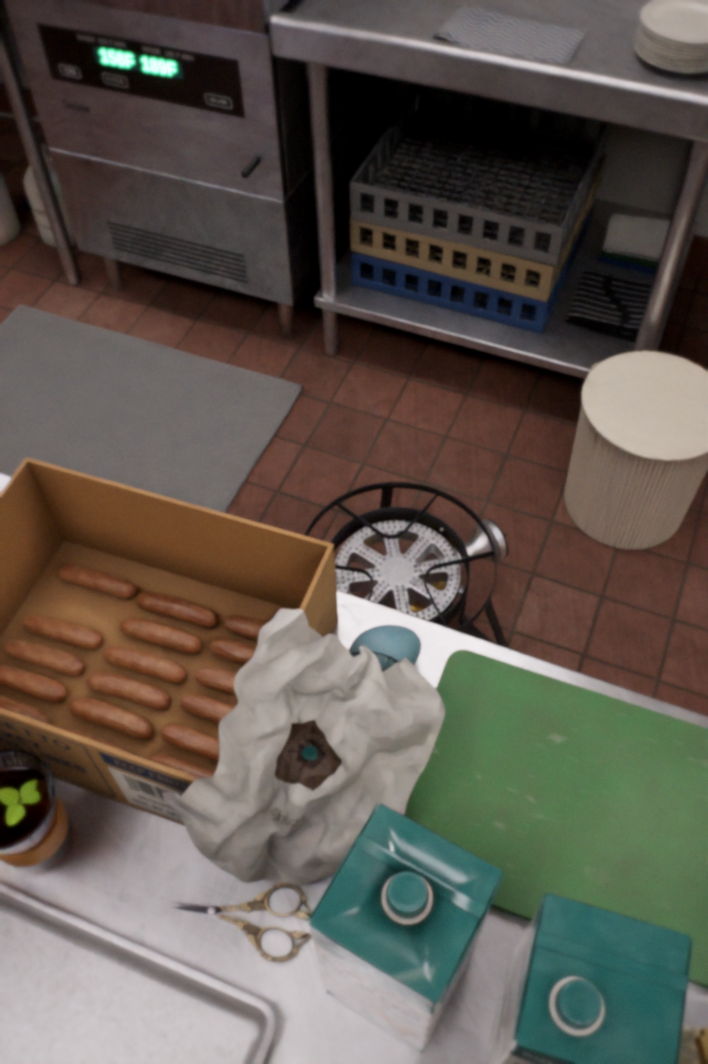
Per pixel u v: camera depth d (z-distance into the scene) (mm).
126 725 888
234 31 1848
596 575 2078
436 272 2237
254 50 1864
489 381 2442
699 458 1873
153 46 1946
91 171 2294
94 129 2186
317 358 2502
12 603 972
